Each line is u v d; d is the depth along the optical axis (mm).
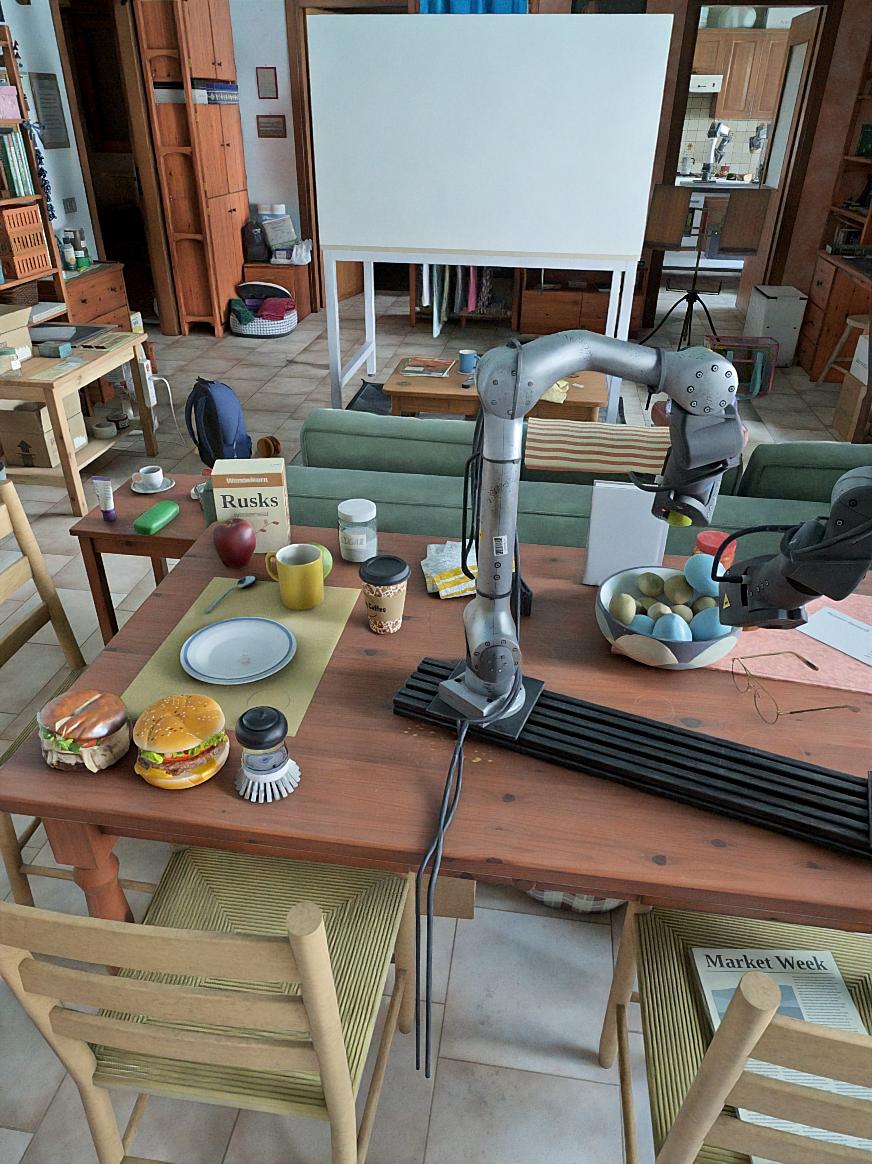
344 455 1873
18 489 3591
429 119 3569
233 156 5855
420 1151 1335
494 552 991
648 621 1238
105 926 744
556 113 3486
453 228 3784
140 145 5329
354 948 1156
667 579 1325
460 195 3708
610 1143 1348
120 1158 1106
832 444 1750
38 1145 1336
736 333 6242
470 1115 1383
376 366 5343
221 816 984
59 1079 1427
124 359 3598
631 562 1425
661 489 1010
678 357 888
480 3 5112
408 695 1147
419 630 1338
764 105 7949
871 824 937
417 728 1127
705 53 7806
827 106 5463
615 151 3526
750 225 4938
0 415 3257
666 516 1156
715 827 978
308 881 1255
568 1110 1392
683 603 1365
